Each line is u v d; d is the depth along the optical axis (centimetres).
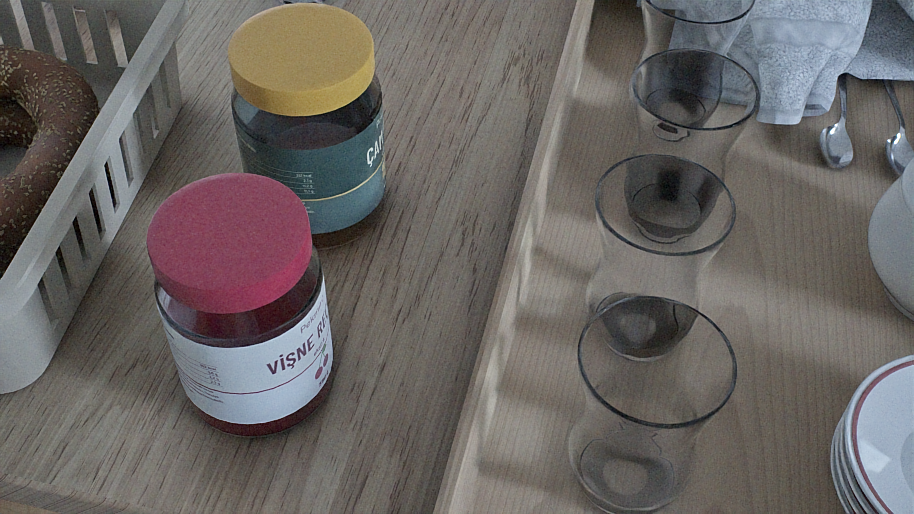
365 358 52.6
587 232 57.5
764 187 60.0
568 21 71.0
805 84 60.4
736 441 49.0
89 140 51.1
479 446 47.1
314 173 52.3
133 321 53.9
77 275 53.1
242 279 41.5
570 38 62.5
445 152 62.4
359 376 51.8
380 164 55.5
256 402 46.7
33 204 51.7
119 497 47.4
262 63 50.1
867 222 58.3
